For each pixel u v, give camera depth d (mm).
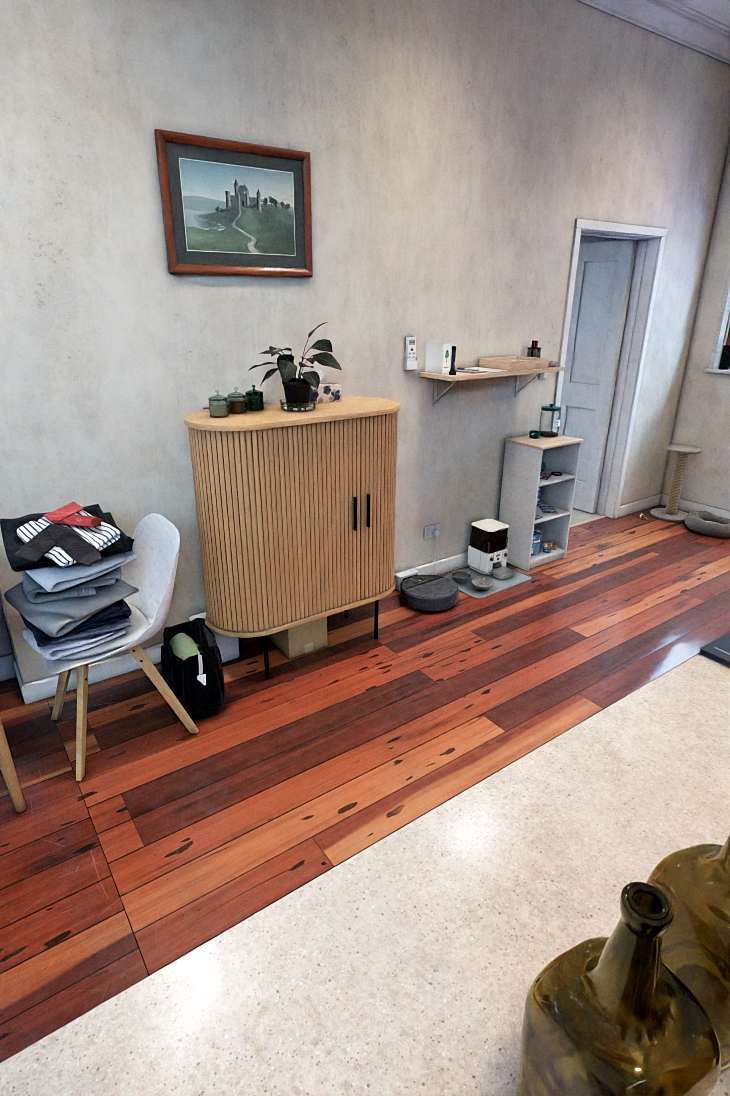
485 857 824
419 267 3070
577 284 4589
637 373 4423
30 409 2276
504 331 3542
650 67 3562
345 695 2661
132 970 1567
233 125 2375
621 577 3807
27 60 1966
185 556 2821
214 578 2581
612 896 770
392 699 2635
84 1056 606
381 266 2944
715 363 4613
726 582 3744
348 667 2864
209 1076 590
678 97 3778
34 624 1998
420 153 2877
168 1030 627
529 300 3581
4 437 2255
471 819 884
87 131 2115
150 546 2428
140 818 2027
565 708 2581
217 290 2534
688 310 4555
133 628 2252
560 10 3081
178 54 2199
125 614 2160
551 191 3418
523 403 3826
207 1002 653
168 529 2292
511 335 3584
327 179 2657
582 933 725
